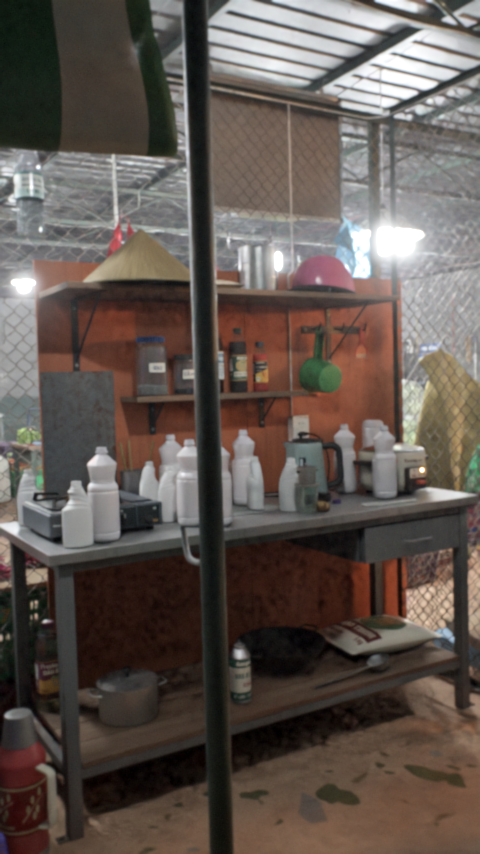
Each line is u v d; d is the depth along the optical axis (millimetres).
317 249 11762
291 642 2842
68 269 2583
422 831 2058
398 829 2070
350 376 3211
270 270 2768
